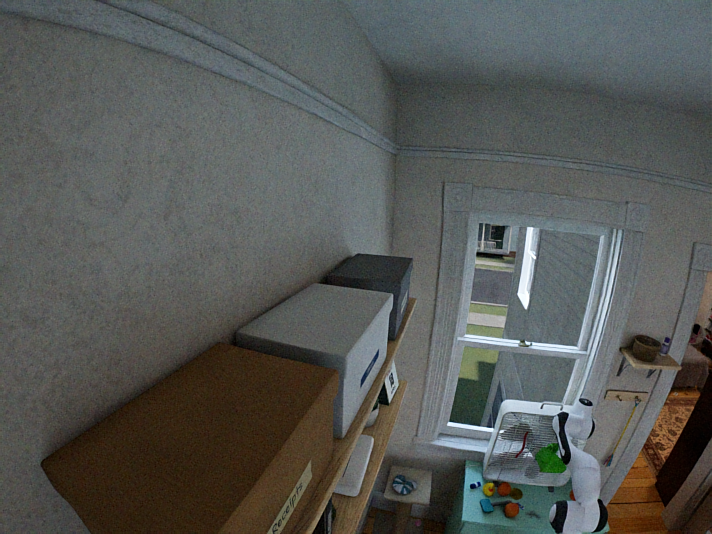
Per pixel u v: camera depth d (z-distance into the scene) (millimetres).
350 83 824
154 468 202
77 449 200
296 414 285
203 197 383
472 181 1406
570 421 1053
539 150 1263
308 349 412
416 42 934
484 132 1333
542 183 1293
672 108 935
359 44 857
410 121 1436
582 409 1080
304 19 542
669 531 1255
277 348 428
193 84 332
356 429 457
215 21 337
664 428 2339
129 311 294
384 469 1970
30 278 193
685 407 2538
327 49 659
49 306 210
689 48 480
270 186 528
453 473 1797
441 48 961
